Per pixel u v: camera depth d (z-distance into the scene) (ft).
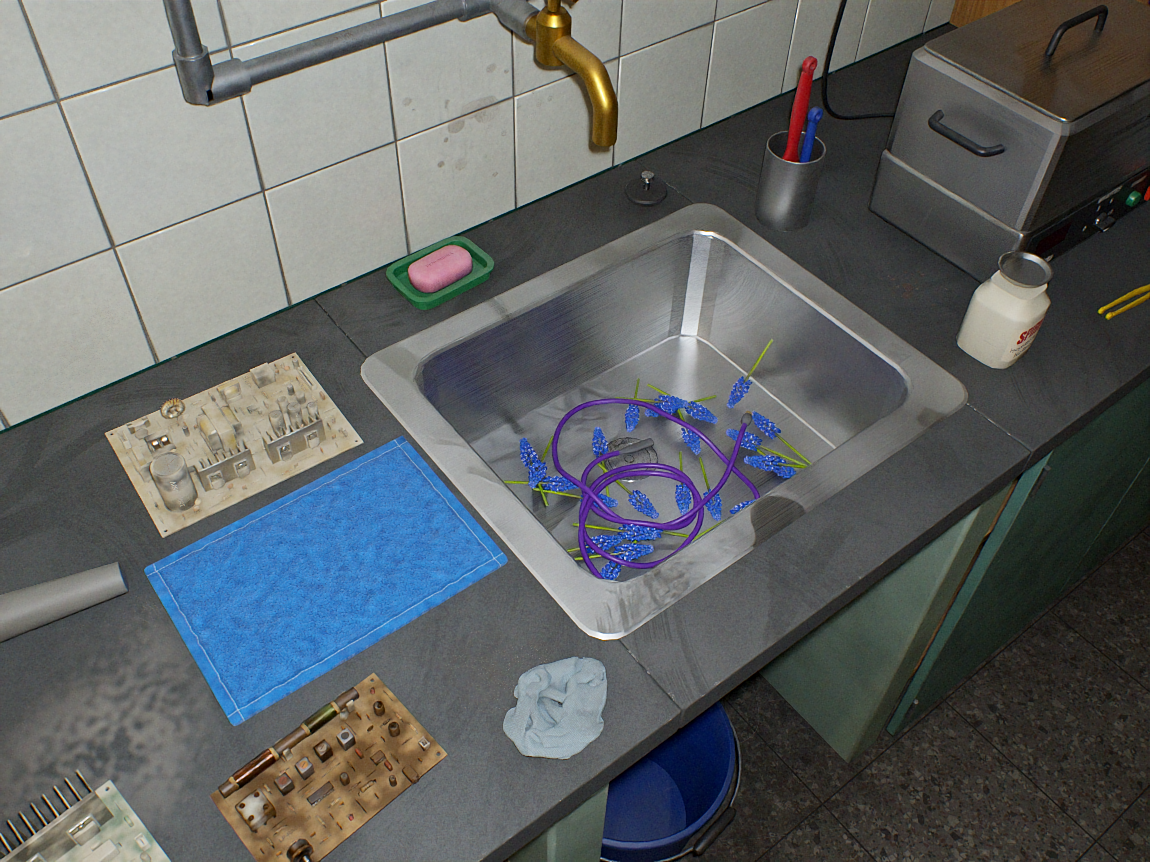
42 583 2.780
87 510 3.140
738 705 5.844
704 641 2.894
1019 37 3.711
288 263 3.637
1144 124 3.698
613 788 5.489
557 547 3.083
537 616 2.934
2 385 3.237
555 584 2.998
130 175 3.076
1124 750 5.723
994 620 5.312
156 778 2.597
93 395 3.453
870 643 4.933
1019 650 6.123
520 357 3.930
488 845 2.508
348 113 3.414
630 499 3.868
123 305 3.331
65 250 3.094
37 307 3.150
